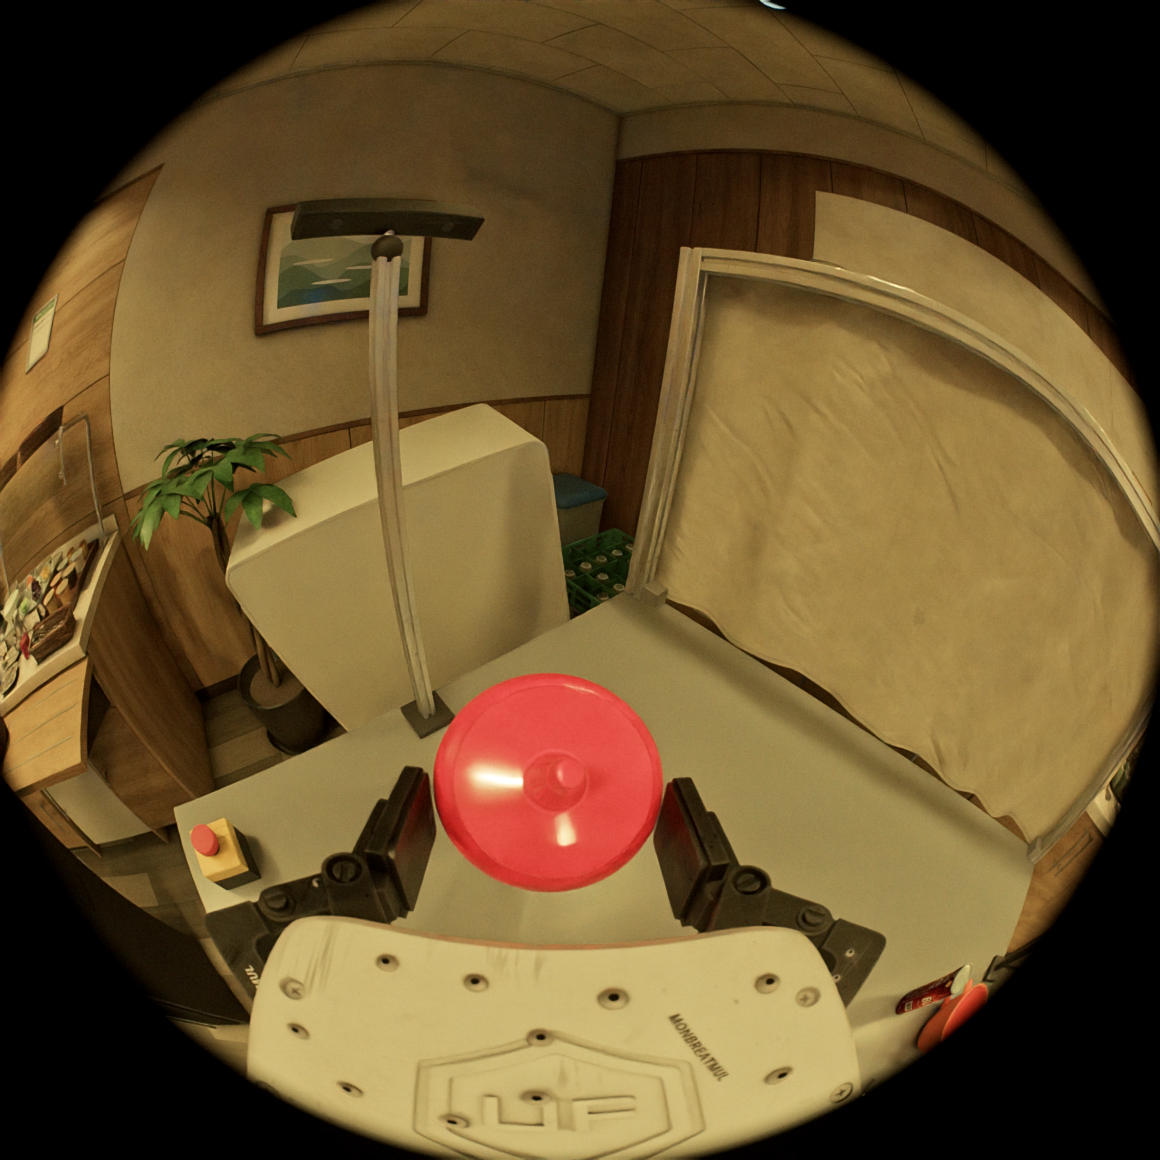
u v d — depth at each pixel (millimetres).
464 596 1086
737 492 676
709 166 1012
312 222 179
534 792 88
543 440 1925
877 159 480
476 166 980
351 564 859
